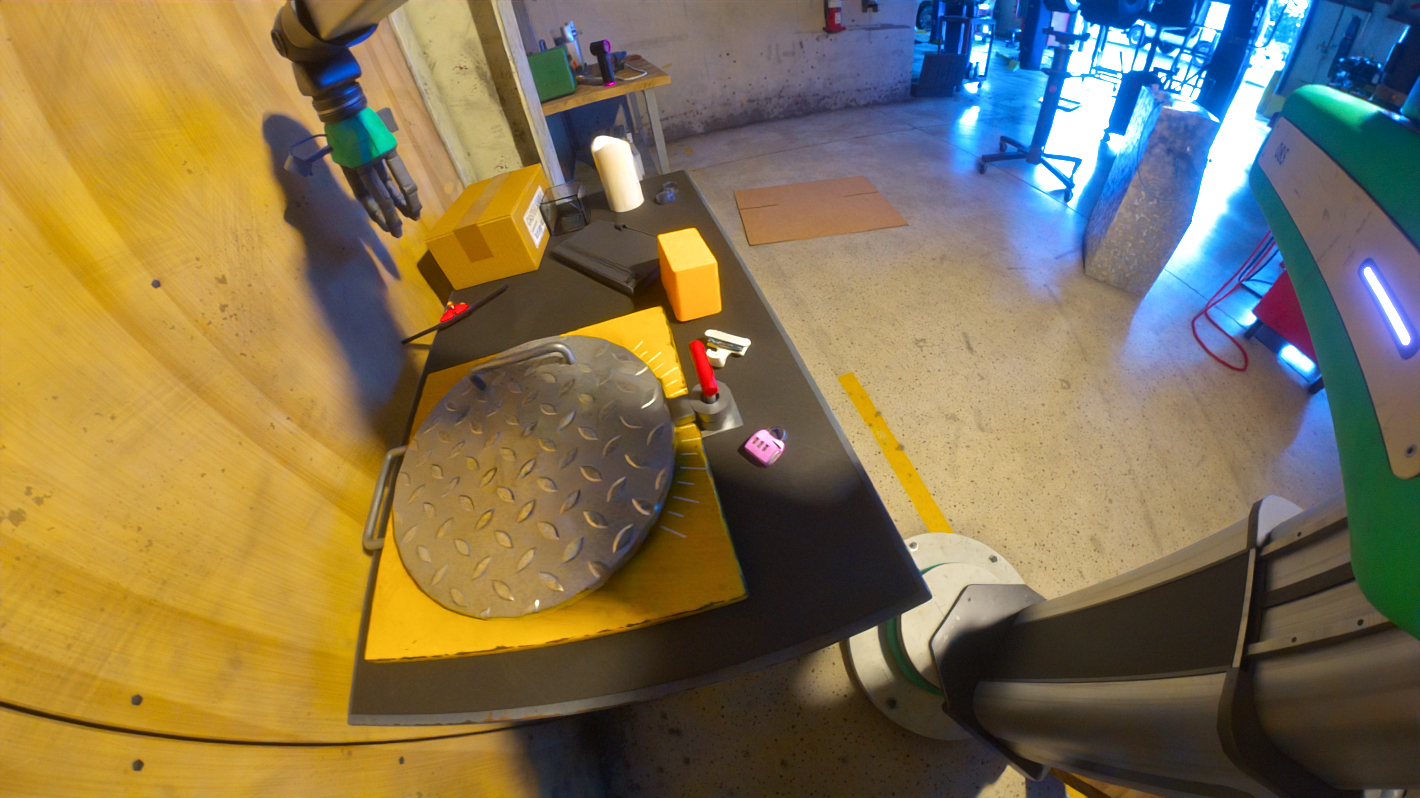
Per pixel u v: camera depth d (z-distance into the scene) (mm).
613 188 751
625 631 263
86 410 125
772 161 2784
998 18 8283
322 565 297
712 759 608
